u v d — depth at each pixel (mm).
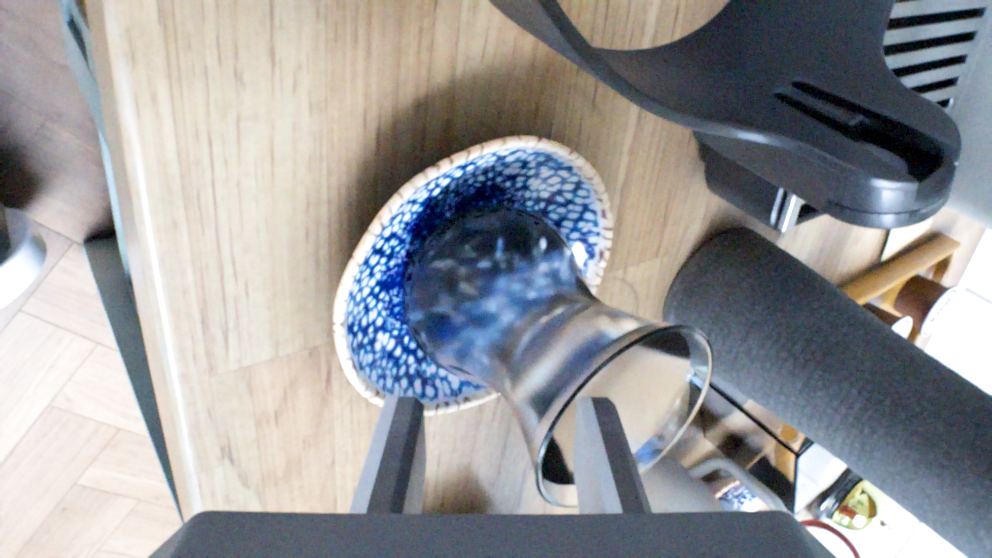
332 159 221
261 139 204
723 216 359
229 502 268
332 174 223
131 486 1367
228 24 183
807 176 126
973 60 319
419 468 162
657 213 327
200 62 184
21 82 928
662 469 433
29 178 994
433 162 243
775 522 110
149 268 205
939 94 314
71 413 1216
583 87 264
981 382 646
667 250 346
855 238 461
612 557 103
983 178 330
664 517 111
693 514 112
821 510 708
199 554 102
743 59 144
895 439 284
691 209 340
